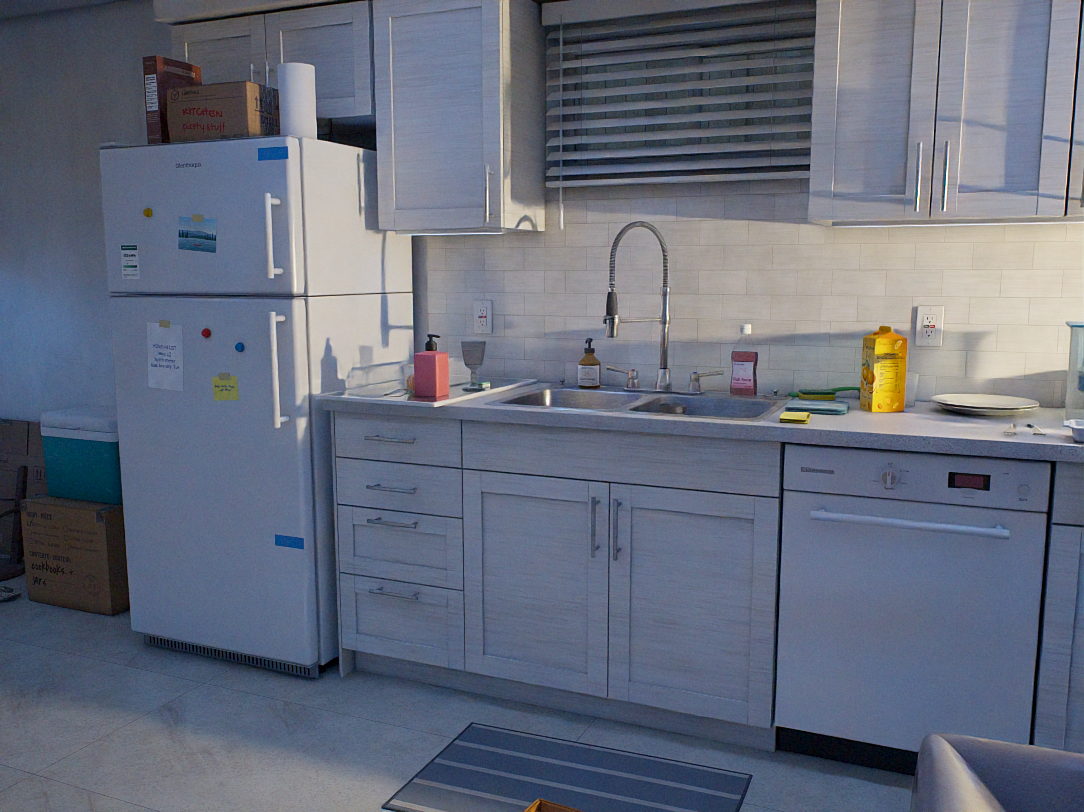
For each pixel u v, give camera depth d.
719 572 2.538
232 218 2.893
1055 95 2.306
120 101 3.920
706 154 3.163
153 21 3.795
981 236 2.701
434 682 3.034
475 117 2.937
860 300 2.855
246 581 3.069
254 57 3.225
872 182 2.505
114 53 3.898
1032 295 2.670
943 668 2.335
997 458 2.223
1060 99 2.303
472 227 2.984
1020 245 2.665
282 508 2.969
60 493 3.791
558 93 3.123
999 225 2.679
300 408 2.899
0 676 3.110
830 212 2.550
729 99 2.888
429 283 3.441
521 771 2.511
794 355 2.955
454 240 3.376
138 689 3.012
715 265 3.016
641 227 3.096
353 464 2.959
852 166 2.520
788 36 3.002
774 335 2.972
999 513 2.236
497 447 2.747
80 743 2.669
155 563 3.222
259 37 3.206
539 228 3.195
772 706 2.542
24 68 4.110
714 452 2.490
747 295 2.989
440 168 3.009
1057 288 2.643
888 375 2.598
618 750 2.619
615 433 2.594
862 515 2.363
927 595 2.327
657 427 2.507
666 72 2.951
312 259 2.907
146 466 3.178
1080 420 2.239
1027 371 2.701
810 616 2.450
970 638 2.300
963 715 2.331
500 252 3.311
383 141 3.069
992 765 1.143
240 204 2.874
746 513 2.478
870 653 2.401
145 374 3.123
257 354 2.926
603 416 2.564
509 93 2.937
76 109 4.022
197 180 2.927
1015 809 1.104
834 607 2.422
